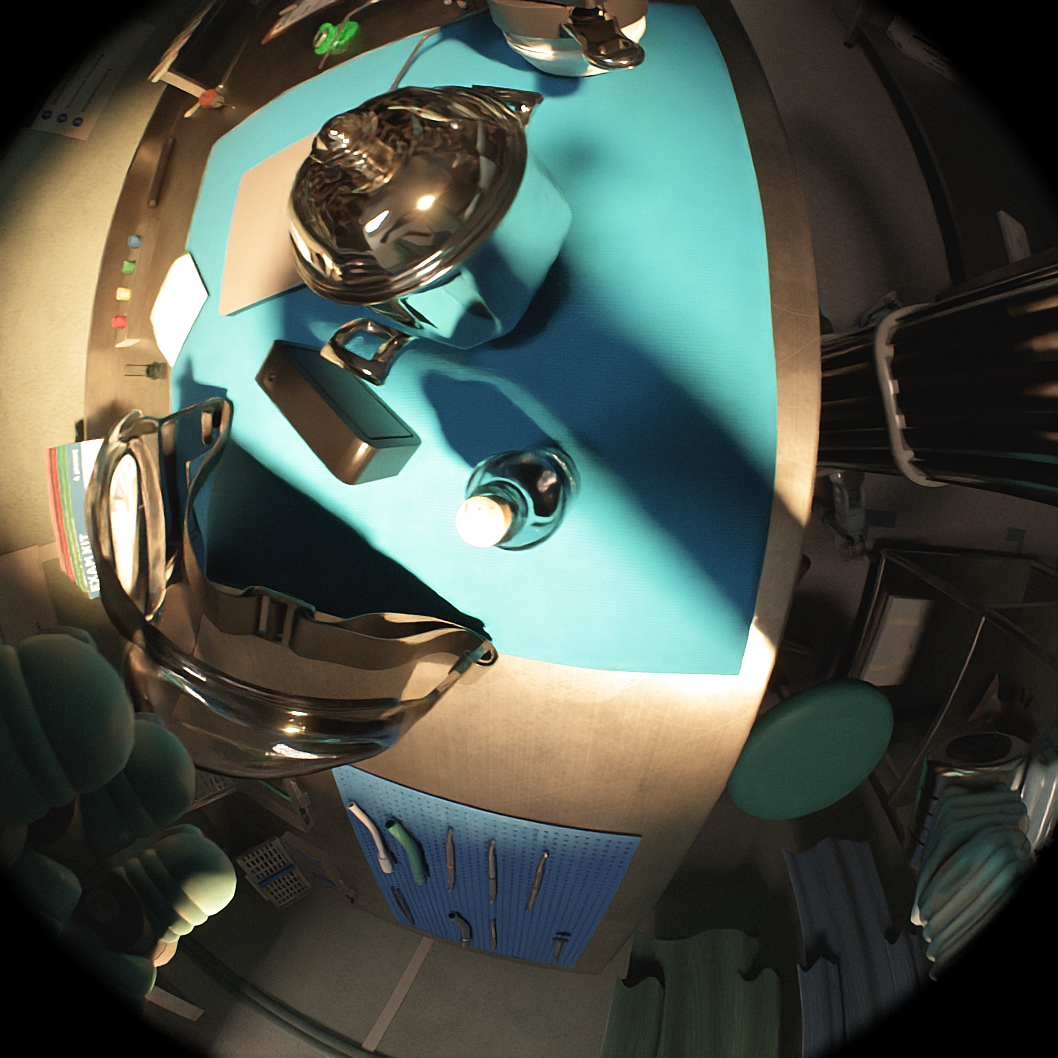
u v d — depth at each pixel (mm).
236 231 222
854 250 731
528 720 247
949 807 86
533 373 202
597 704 232
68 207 187
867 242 707
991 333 165
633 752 232
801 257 150
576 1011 289
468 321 147
